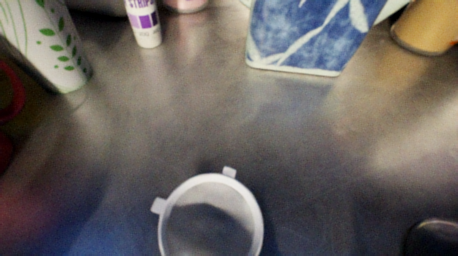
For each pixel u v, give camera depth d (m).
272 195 0.186
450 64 0.294
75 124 0.216
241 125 0.224
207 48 0.290
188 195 0.183
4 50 0.185
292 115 0.234
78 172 0.189
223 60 0.278
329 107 0.243
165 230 0.148
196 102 0.238
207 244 0.163
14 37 0.174
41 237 0.161
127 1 0.238
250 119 0.229
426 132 0.230
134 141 0.208
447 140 0.225
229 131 0.219
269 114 0.234
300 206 0.182
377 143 0.220
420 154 0.215
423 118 0.240
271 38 0.234
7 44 0.178
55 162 0.193
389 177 0.200
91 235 0.163
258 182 0.192
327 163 0.205
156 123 0.221
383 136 0.225
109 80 0.250
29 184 0.182
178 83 0.253
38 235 0.162
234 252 0.156
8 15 0.161
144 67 0.265
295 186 0.191
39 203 0.174
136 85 0.248
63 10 0.193
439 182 0.199
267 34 0.231
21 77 0.247
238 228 0.170
